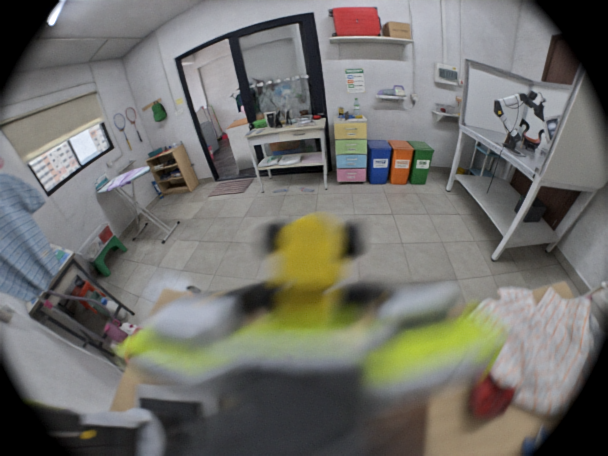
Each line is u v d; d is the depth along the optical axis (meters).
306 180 2.569
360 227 0.144
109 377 0.570
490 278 1.050
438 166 2.274
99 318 1.227
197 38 1.530
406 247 1.478
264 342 0.055
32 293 0.279
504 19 0.656
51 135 0.934
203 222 2.199
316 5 1.225
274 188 2.532
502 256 1.144
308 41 1.580
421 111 1.861
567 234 0.746
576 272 0.611
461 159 2.108
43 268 0.353
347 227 0.145
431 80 1.560
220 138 5.638
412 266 1.331
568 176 0.478
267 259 1.622
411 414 0.179
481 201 1.398
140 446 0.099
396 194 2.054
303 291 0.142
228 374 0.053
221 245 1.839
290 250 0.125
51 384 0.184
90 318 1.216
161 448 0.110
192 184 2.959
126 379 0.245
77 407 0.191
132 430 0.094
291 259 0.123
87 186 1.606
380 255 1.469
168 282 1.550
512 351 0.149
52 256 0.397
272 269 1.534
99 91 1.421
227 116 5.413
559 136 0.389
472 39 1.002
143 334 0.074
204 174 3.019
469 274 1.141
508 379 0.122
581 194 0.576
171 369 0.058
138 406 0.193
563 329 0.137
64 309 1.078
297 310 0.139
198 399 0.227
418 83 1.638
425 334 0.070
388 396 0.051
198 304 0.095
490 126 1.323
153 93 2.051
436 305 0.077
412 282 1.232
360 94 1.909
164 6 0.947
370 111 2.025
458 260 1.262
